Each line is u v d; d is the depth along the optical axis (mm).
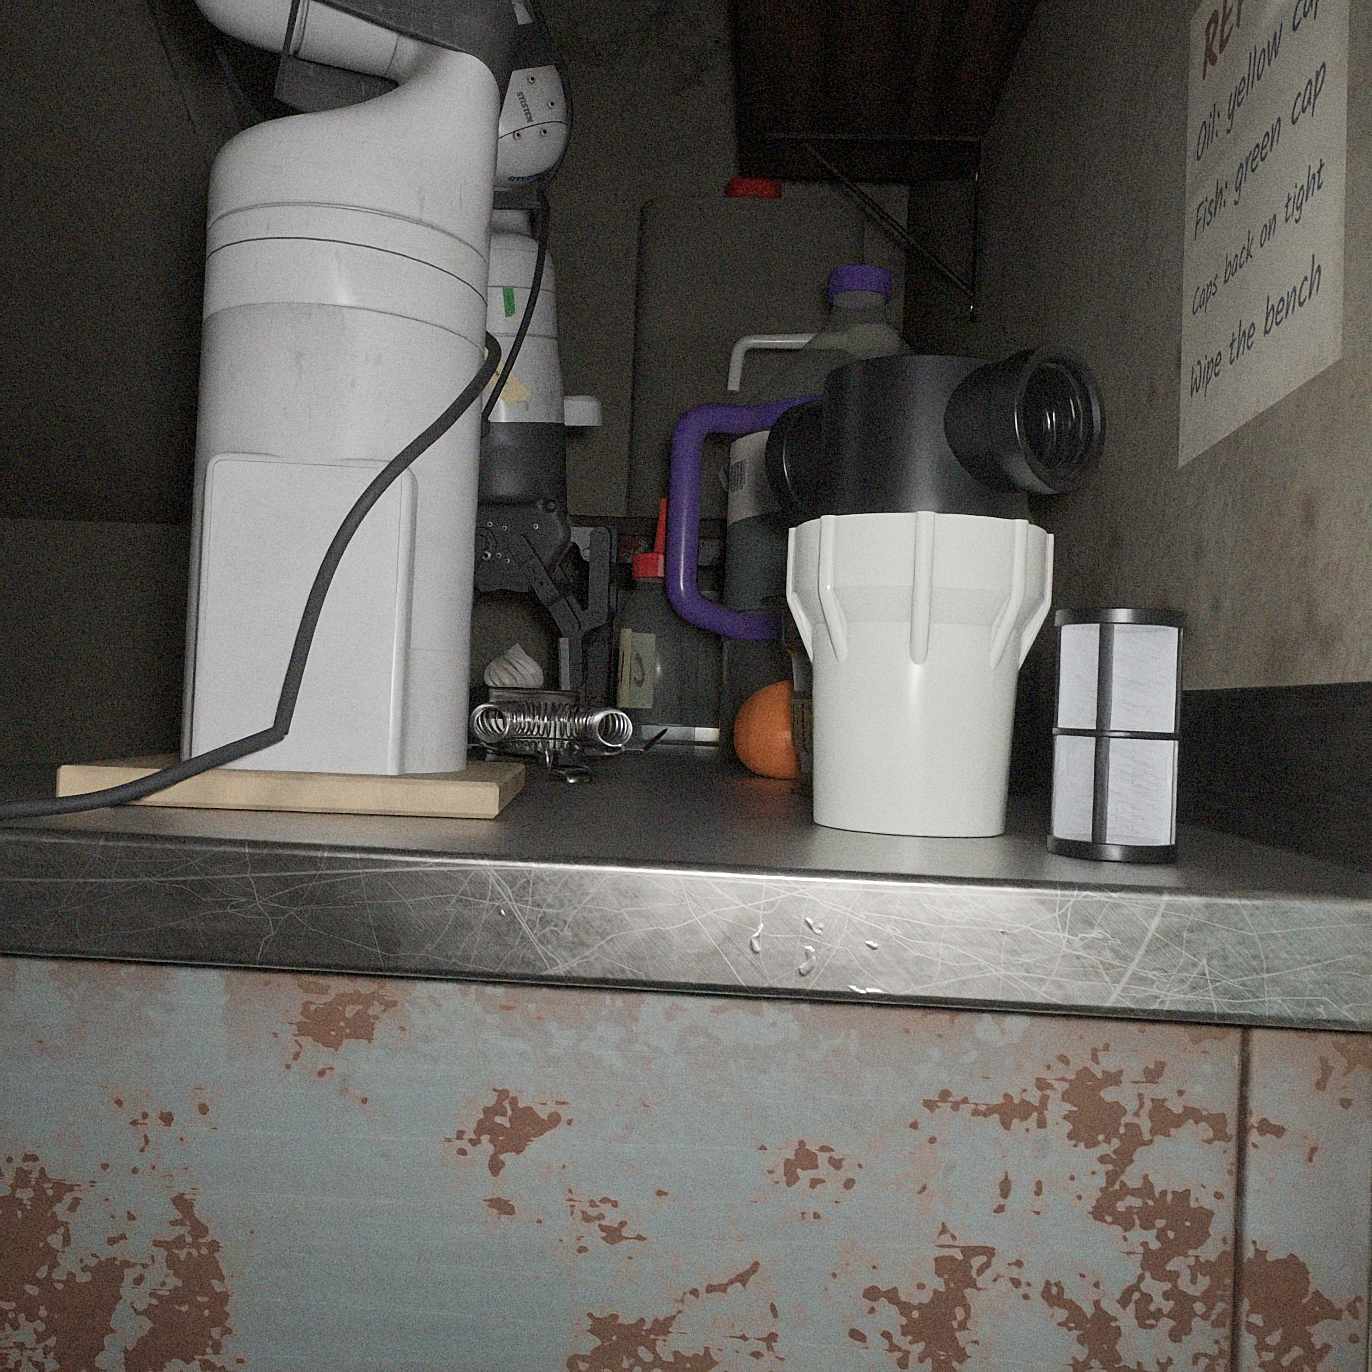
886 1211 311
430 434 389
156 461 1777
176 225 1464
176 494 1828
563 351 1765
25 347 1627
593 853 301
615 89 1769
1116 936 286
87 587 1798
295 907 297
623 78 1768
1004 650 383
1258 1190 302
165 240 1481
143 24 1277
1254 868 332
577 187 1769
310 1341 319
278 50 435
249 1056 321
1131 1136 308
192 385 1658
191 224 1461
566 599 776
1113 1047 309
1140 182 618
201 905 298
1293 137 425
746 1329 313
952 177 1149
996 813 390
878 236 1743
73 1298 323
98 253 1502
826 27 907
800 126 1062
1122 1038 309
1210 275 500
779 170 1150
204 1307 321
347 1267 319
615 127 1767
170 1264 321
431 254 401
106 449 1765
